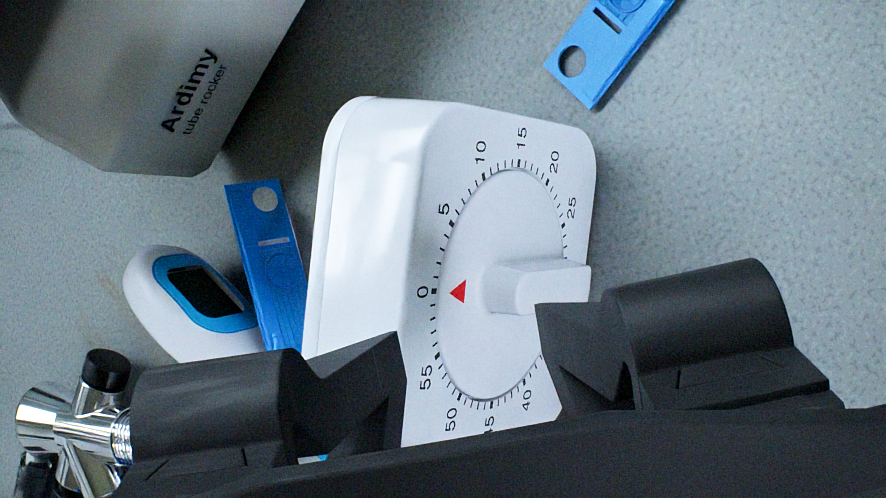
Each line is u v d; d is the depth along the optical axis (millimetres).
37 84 289
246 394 122
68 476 359
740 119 240
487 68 282
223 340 303
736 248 240
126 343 372
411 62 297
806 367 110
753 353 118
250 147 334
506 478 80
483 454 79
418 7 295
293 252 319
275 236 318
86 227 387
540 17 272
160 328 304
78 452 352
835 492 80
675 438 79
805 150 230
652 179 253
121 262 374
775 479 80
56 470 363
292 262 318
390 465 80
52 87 290
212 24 290
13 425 419
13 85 293
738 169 240
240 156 337
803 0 230
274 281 314
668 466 79
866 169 222
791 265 232
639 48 255
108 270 378
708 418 79
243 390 123
